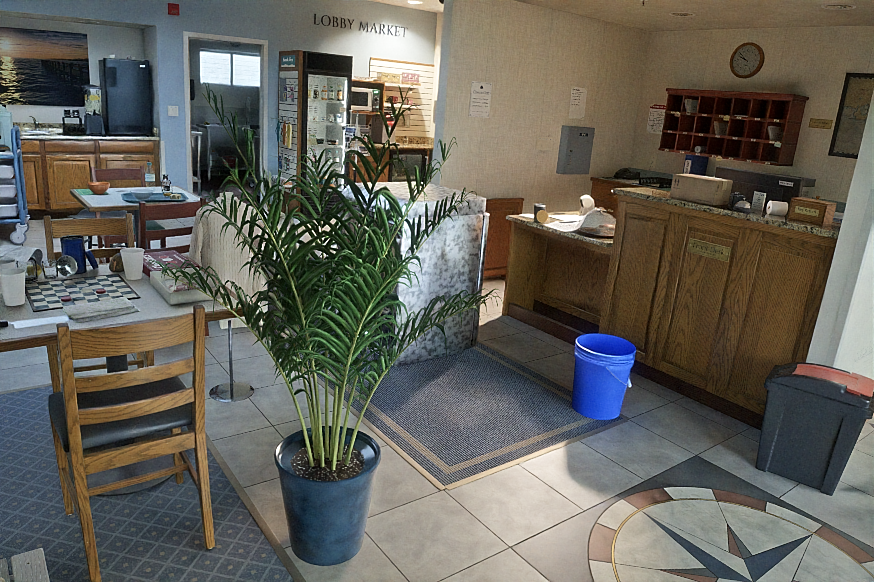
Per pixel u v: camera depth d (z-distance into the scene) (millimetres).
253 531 2148
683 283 3379
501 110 5154
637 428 3082
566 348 4074
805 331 2872
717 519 2399
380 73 8192
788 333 2943
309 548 1986
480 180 5233
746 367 3137
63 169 6522
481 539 2201
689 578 2069
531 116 5371
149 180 4328
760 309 3043
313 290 1956
